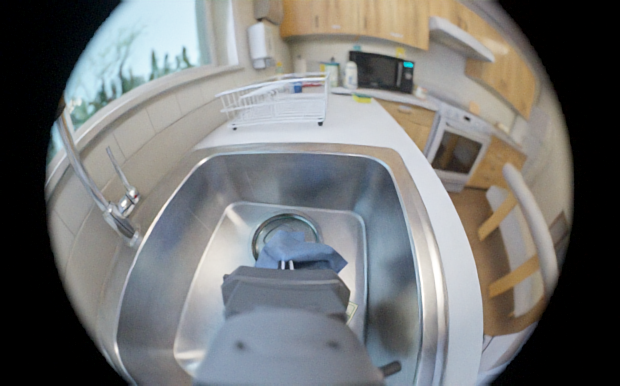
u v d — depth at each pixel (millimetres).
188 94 308
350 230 325
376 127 364
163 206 197
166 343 94
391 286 156
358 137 319
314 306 81
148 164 221
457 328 56
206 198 312
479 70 517
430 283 102
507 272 415
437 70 904
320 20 684
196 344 132
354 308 160
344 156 273
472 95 884
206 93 381
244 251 298
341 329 51
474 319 51
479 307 58
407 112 895
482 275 566
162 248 180
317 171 304
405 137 325
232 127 401
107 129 94
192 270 242
